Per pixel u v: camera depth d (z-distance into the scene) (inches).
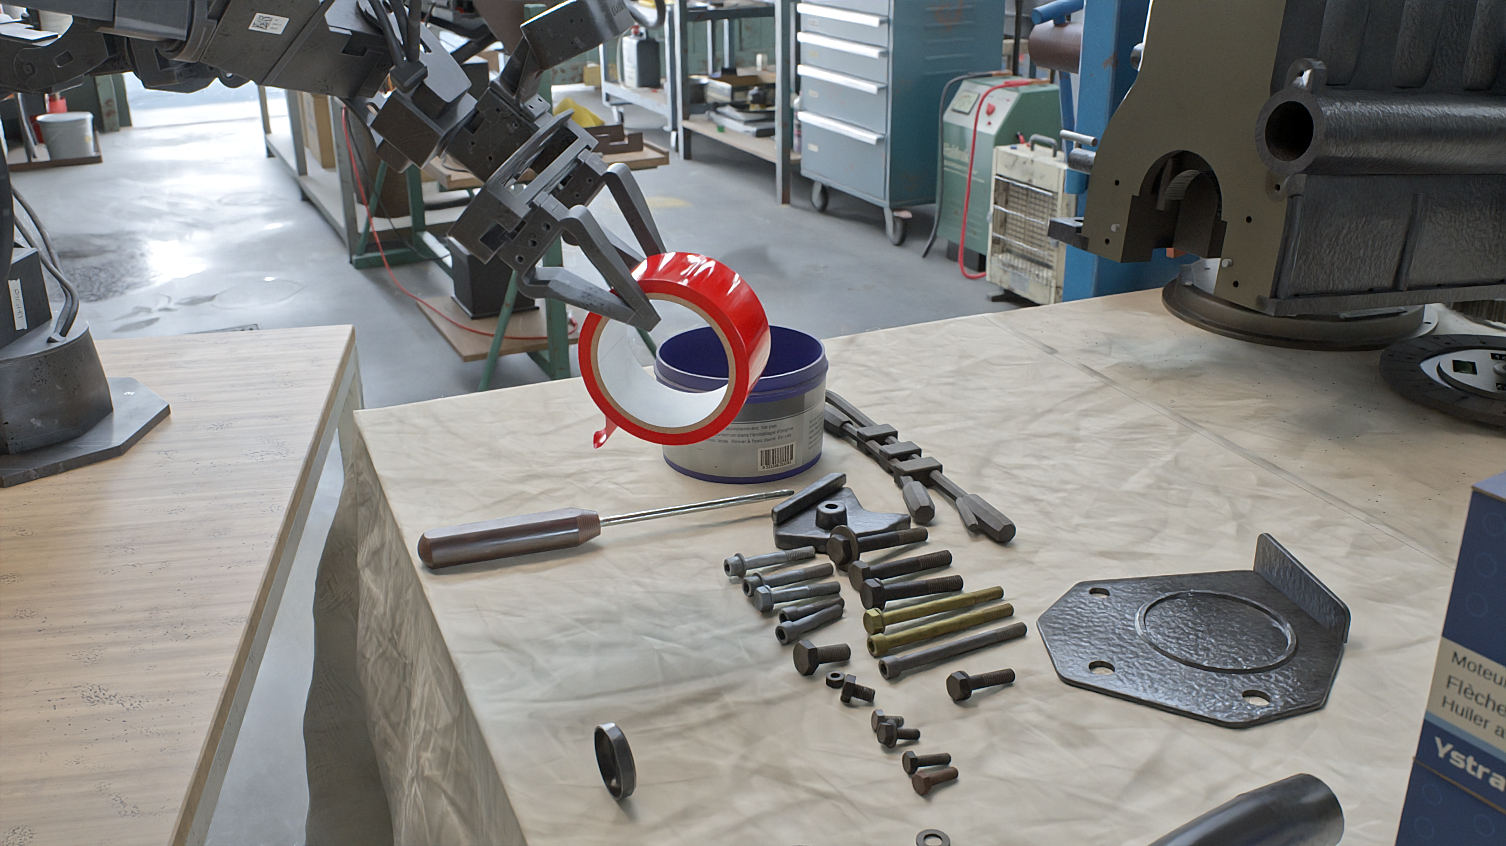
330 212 182.63
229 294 161.57
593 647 30.81
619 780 26.13
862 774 26.42
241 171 226.91
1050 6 57.21
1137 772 26.36
